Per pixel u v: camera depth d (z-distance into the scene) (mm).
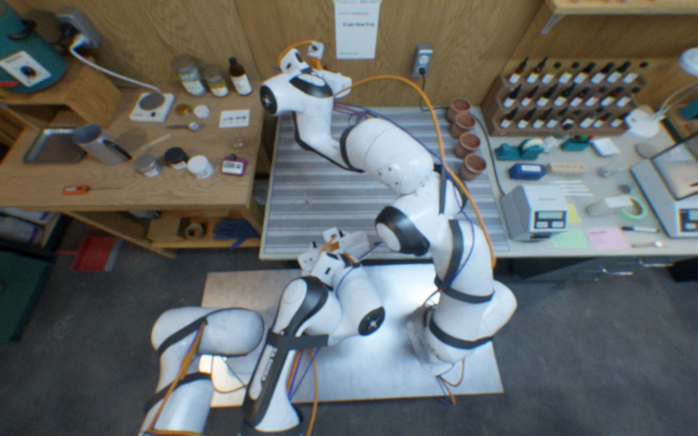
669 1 741
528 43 964
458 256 460
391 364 888
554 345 1475
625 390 1385
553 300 1579
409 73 1070
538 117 1122
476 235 463
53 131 961
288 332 453
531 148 1028
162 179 881
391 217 477
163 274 1639
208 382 544
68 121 990
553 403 1359
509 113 1072
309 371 878
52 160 911
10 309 1416
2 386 1383
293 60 687
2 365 1425
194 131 961
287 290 501
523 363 1437
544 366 1431
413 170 452
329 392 853
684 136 1156
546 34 935
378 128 491
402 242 474
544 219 841
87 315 1535
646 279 1635
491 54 1000
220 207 933
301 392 853
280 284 1001
